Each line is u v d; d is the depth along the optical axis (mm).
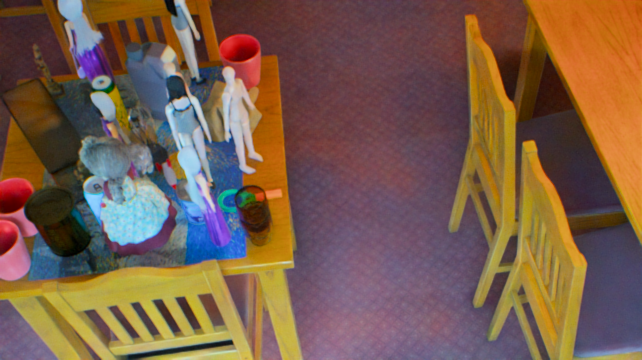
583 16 2026
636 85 1888
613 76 1906
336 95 2955
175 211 1615
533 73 2275
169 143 1812
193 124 1574
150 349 1809
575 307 1627
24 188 1652
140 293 1541
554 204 1549
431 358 2351
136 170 1647
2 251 1632
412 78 2997
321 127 2868
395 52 3077
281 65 3049
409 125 2865
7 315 2459
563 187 2091
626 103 1856
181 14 1735
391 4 3234
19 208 1691
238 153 1715
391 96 2947
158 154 1725
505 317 2264
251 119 1812
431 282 2497
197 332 1786
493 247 2182
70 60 2992
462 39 3111
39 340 2408
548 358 2345
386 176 2736
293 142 2831
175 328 1888
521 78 2314
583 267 1492
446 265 2531
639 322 1867
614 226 2037
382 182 2722
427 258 2547
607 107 1850
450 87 2967
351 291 2484
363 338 2392
